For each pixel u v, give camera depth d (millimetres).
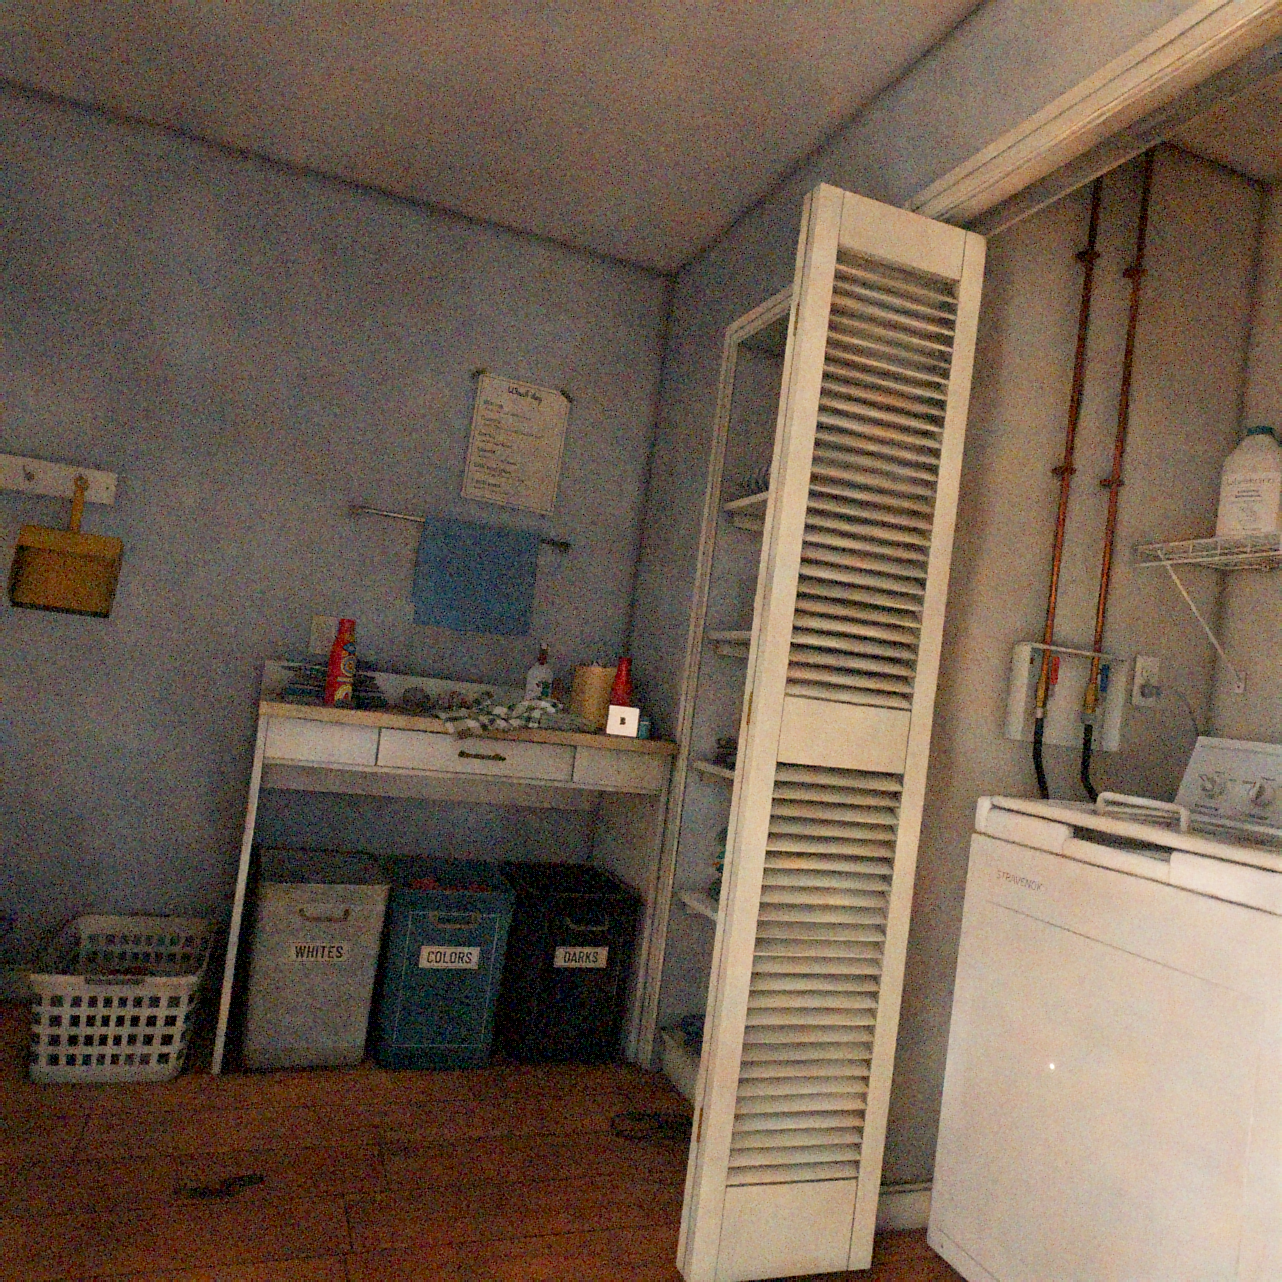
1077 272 2155
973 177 1816
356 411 2939
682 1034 2645
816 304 1768
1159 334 2246
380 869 2656
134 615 2731
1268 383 2290
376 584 2967
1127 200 2205
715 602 2719
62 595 2578
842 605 1813
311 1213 1807
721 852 2645
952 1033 1912
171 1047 2260
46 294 2643
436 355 3023
